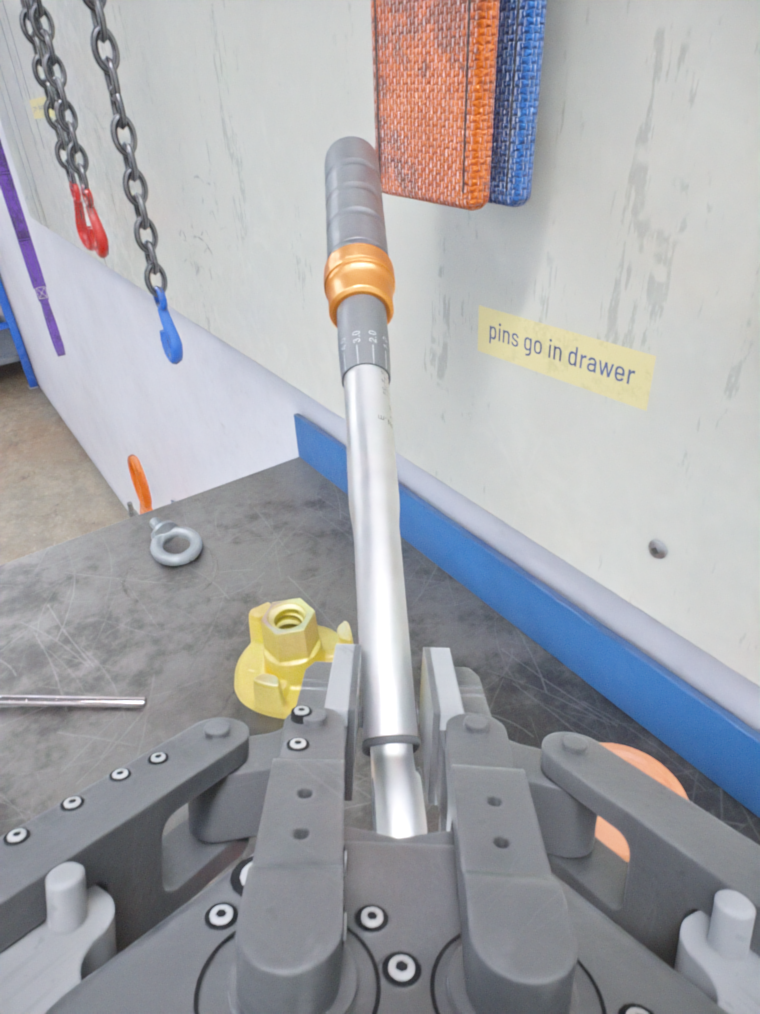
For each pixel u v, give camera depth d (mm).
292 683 518
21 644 580
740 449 311
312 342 626
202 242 762
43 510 2305
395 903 88
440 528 618
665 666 461
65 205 1255
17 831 97
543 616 536
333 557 665
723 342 299
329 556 667
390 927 85
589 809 122
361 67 433
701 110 272
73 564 671
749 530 322
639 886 106
